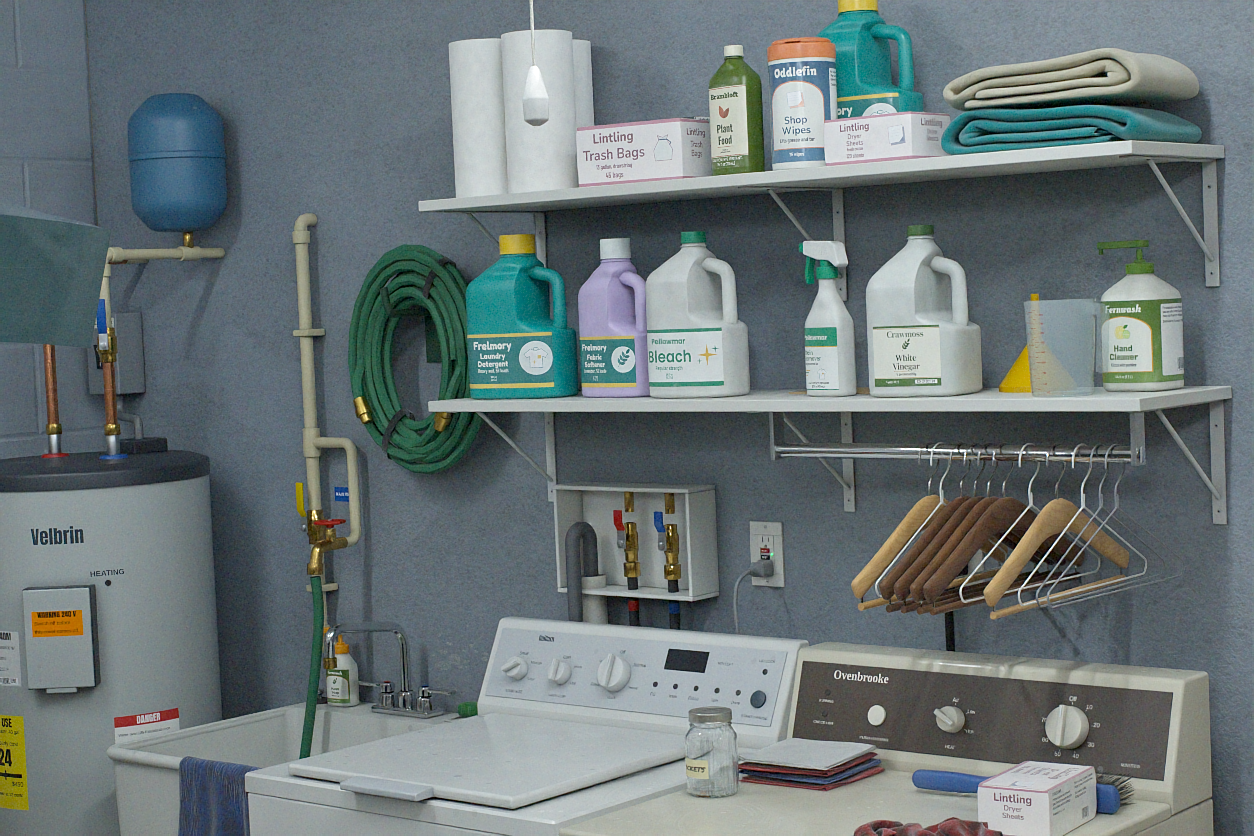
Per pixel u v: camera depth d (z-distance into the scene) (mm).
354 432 4586
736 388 3688
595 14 4098
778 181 3492
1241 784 3386
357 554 4605
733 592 3985
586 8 4111
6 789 4477
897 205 3709
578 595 4090
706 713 3364
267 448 4762
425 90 4389
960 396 3380
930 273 3444
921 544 3297
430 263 4267
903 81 3558
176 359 4937
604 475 4160
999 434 3615
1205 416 3383
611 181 3774
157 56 4908
